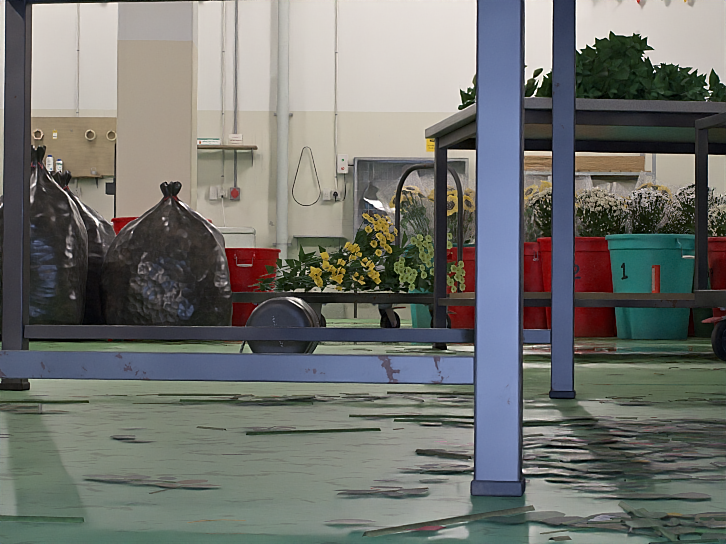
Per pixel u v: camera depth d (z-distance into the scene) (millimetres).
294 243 17182
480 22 1541
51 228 6981
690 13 17266
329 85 17214
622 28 17256
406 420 2456
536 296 5413
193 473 1719
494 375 1534
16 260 3263
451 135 6033
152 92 11830
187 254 7260
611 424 2398
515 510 1401
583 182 17225
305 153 17200
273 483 1630
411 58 17228
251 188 17188
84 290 7131
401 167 17413
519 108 1535
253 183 17189
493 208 1537
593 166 16575
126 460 1853
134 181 11818
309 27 17222
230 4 17218
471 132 5709
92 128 17133
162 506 1442
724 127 5449
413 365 1552
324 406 2832
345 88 17215
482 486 1531
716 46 17263
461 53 17234
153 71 11833
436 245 6251
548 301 5358
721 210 8662
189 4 11843
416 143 17213
